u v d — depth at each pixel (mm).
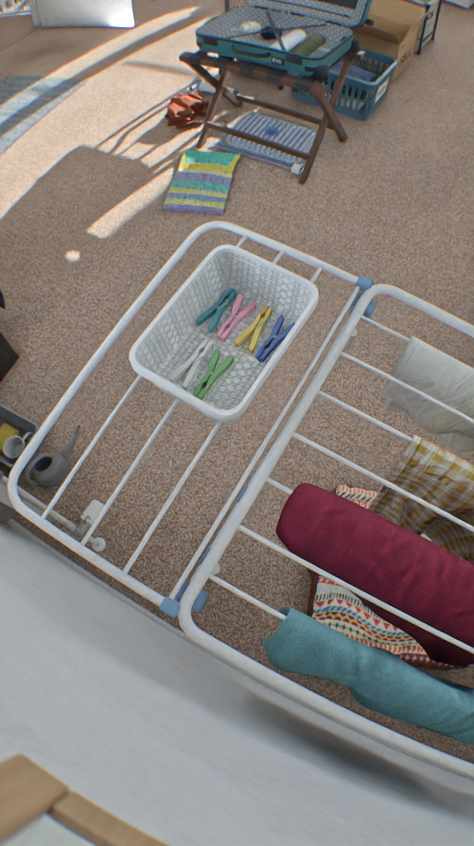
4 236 1995
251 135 2037
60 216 2021
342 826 320
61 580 972
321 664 582
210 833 210
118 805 193
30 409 1705
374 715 1356
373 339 1785
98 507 1385
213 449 1649
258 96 2309
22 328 1823
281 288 695
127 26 2679
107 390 1726
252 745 490
